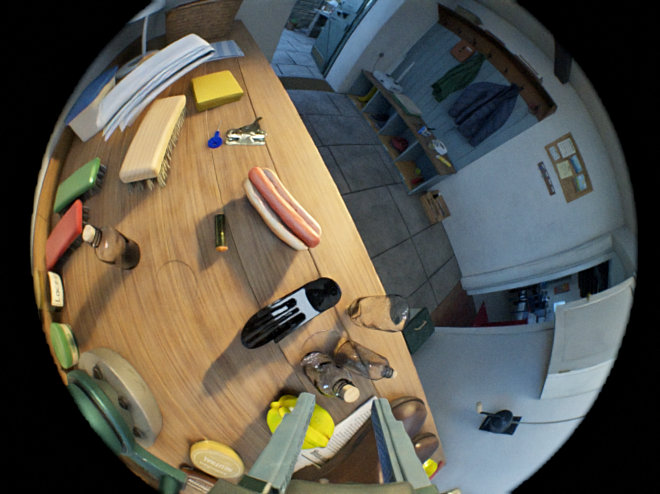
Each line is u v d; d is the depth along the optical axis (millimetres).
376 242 1471
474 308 1935
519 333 641
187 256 187
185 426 109
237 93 249
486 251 1593
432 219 1825
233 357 180
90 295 91
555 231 855
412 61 1323
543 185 868
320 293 212
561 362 192
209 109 240
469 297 1920
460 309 1781
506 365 529
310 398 108
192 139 217
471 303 1919
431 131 1636
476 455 200
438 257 1786
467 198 1617
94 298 95
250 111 276
